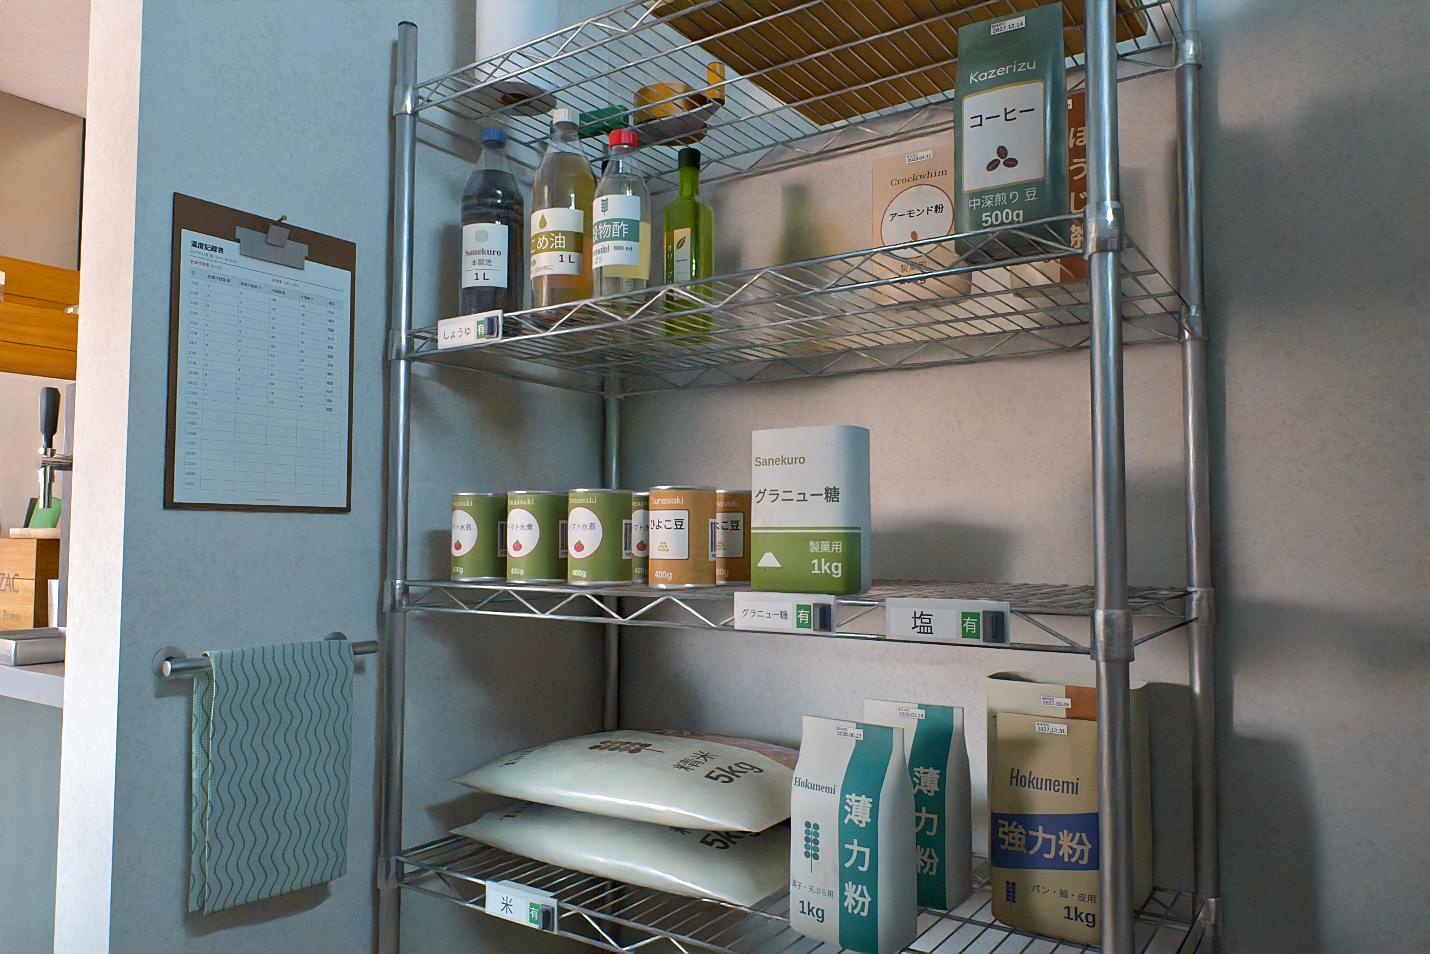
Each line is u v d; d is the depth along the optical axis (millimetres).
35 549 1857
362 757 1253
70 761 1067
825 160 1444
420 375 1345
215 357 1103
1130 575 1183
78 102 3130
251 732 1069
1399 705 1029
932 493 1327
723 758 1185
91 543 1064
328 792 1130
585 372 1566
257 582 1145
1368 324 1061
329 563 1222
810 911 976
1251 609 1110
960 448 1308
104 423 1060
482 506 1236
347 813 1159
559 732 1546
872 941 935
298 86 1207
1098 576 772
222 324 1111
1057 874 980
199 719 1060
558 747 1270
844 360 1411
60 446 2367
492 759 1431
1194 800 1107
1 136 3043
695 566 1056
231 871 1050
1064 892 976
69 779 1066
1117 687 760
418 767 1324
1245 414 1122
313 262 1208
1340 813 1054
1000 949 1248
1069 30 1146
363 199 1279
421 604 1289
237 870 1055
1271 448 1106
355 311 1264
